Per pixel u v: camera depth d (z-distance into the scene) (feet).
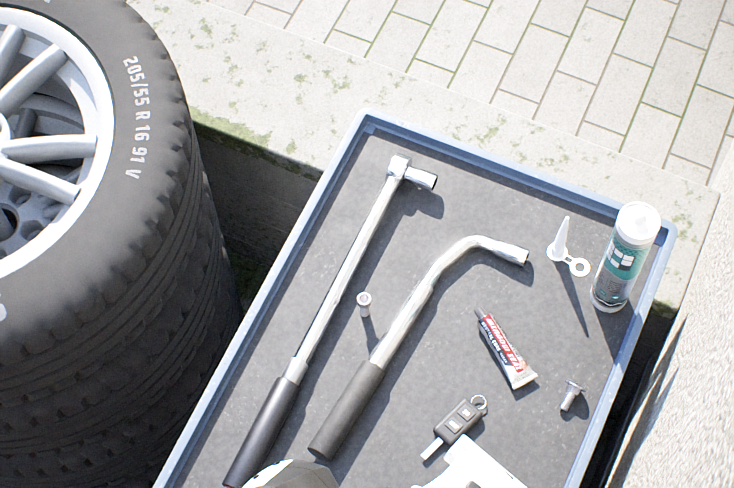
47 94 5.855
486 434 4.864
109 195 4.894
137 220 4.852
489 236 5.264
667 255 5.137
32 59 5.403
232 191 7.314
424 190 5.371
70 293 4.711
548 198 5.344
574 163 6.367
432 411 4.912
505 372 4.943
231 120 6.517
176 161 5.007
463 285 5.162
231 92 6.598
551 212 5.313
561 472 4.786
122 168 4.950
